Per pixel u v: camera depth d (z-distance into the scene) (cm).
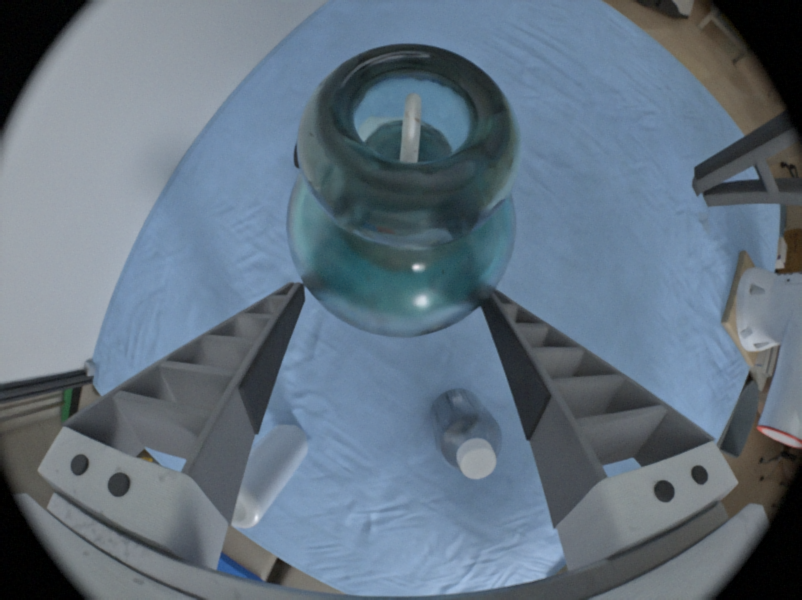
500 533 36.1
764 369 83.1
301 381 37.2
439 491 36.5
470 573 36.1
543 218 36.6
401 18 37.6
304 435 36.5
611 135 36.4
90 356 37.9
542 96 36.8
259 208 37.7
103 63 16.5
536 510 36.0
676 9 94.9
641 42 36.2
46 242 21.9
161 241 38.1
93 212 27.8
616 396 6.4
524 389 6.9
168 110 30.1
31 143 13.6
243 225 37.7
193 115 34.7
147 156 31.8
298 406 37.2
